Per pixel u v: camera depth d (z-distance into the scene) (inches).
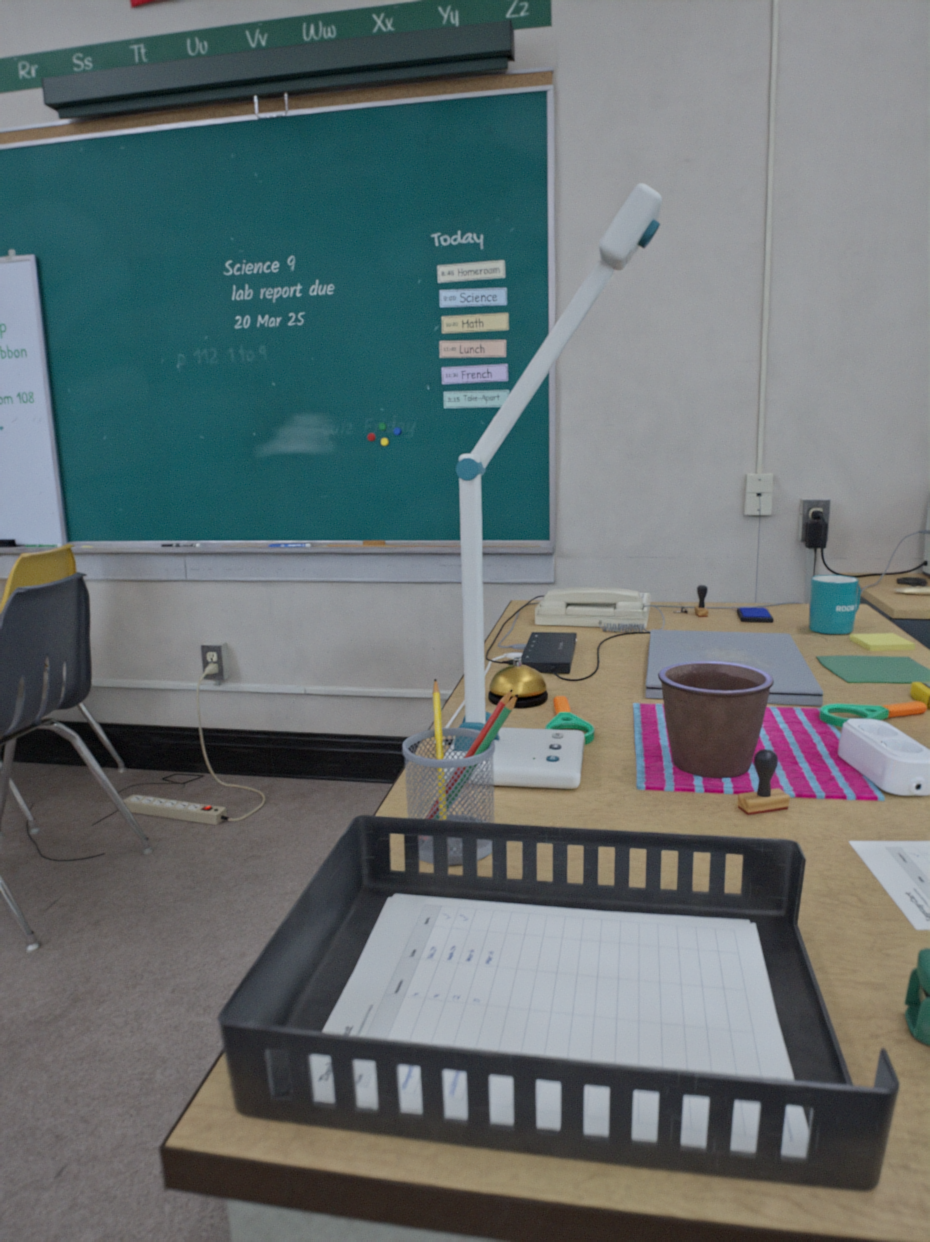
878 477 90.20
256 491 102.74
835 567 92.97
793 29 82.64
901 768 32.80
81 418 104.86
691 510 94.48
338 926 24.88
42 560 97.91
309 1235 17.69
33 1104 55.91
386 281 94.67
